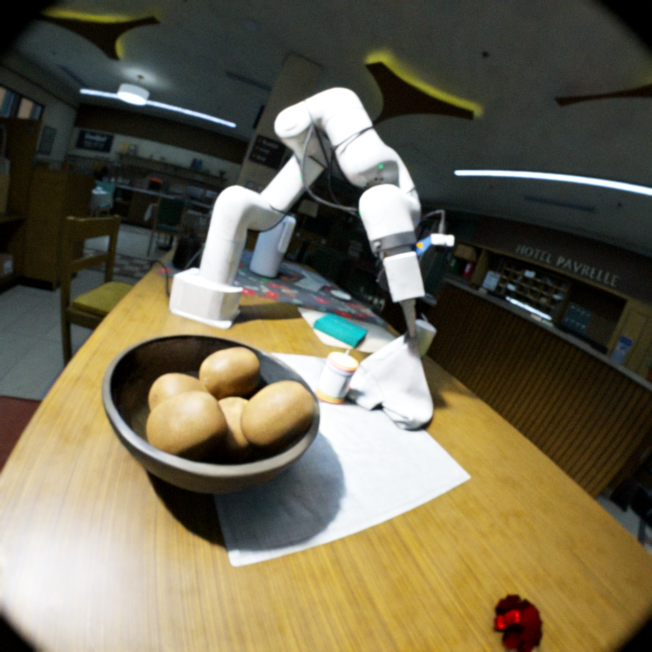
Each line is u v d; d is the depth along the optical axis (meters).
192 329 0.490
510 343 2.211
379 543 0.221
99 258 1.027
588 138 1.451
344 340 0.705
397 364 0.476
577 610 0.144
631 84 0.695
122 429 0.143
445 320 2.971
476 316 2.595
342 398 0.434
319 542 0.206
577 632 0.118
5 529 0.087
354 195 7.637
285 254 4.422
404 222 0.398
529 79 1.267
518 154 2.413
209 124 5.238
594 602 0.149
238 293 0.565
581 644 0.103
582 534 0.265
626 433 1.190
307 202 4.795
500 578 0.195
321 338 0.687
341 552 0.202
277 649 0.110
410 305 0.436
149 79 2.951
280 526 0.209
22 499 0.114
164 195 5.278
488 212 4.915
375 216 0.402
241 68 2.522
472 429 0.508
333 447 0.337
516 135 2.089
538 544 0.244
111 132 4.498
